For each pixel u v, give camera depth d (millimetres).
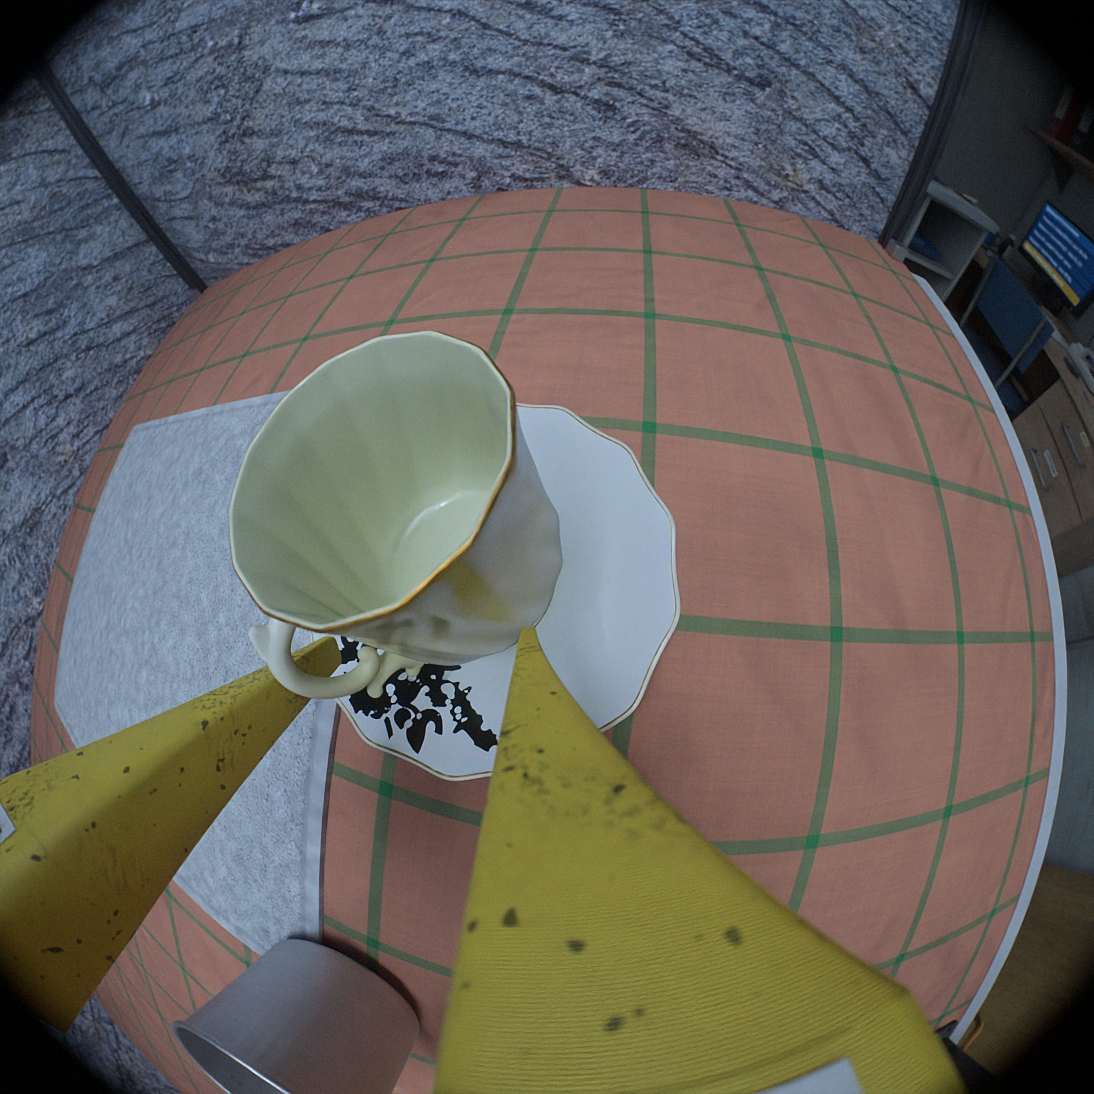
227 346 269
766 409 164
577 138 235
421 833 116
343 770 127
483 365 69
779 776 109
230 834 112
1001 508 125
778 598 133
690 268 212
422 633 70
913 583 124
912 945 54
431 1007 79
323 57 119
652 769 118
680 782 114
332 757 129
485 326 206
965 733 93
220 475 192
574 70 163
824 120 141
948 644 111
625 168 260
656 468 159
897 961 53
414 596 51
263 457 72
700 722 121
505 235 254
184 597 163
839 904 80
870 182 176
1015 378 622
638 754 120
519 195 292
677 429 165
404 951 94
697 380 174
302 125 191
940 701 103
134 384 322
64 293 151
